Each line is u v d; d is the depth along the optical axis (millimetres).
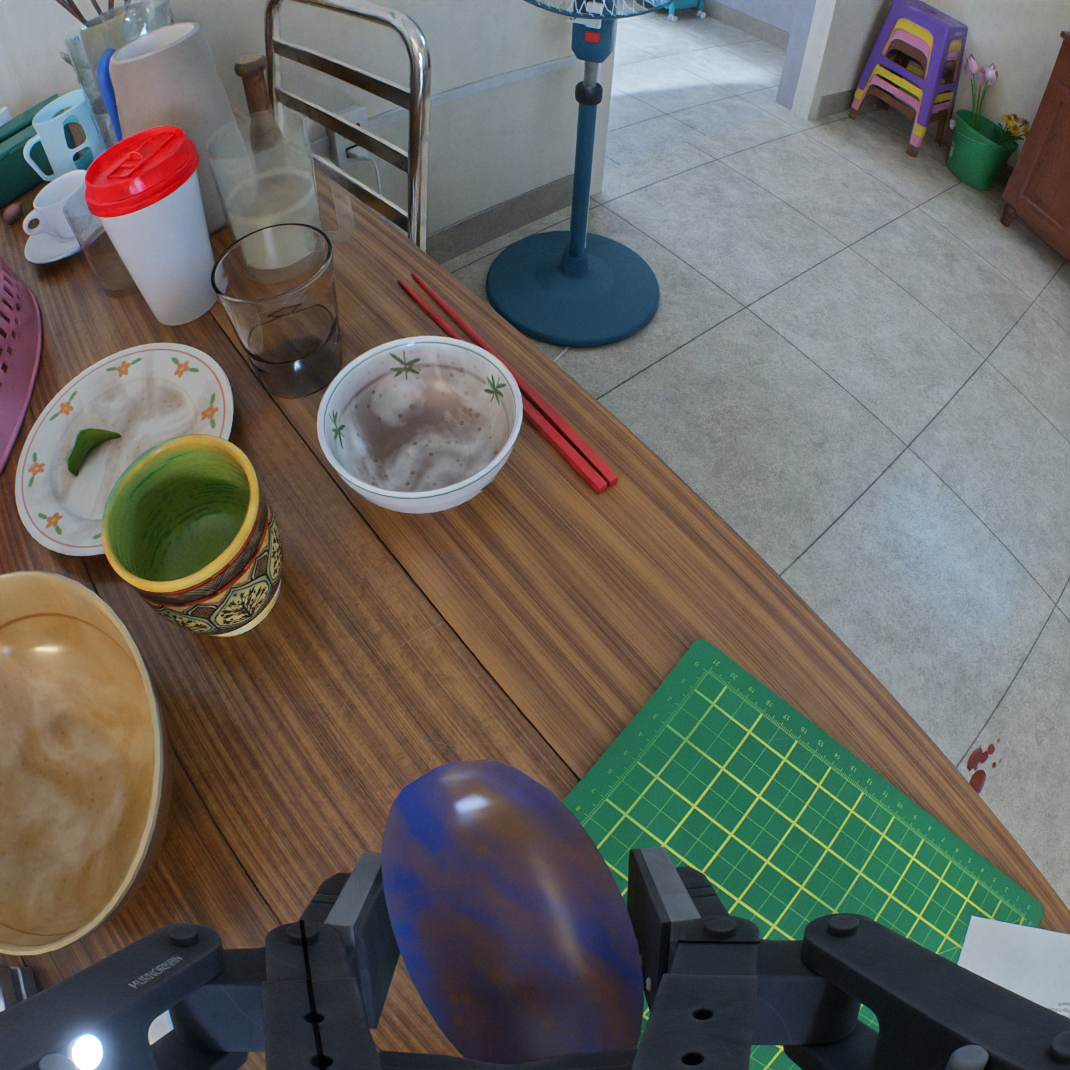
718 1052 58
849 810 341
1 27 598
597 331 1499
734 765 357
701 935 94
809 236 1763
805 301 1621
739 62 2407
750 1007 65
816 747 360
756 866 329
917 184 1993
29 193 664
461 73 1255
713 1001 68
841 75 2057
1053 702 1109
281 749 362
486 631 398
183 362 475
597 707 377
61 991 65
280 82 816
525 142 1519
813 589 1240
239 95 998
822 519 1313
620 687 382
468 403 445
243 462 346
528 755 364
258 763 358
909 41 1785
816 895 319
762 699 374
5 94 691
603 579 414
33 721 344
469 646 393
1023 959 282
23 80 697
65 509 422
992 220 1937
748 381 1480
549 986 130
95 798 328
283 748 363
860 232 1796
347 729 369
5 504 437
